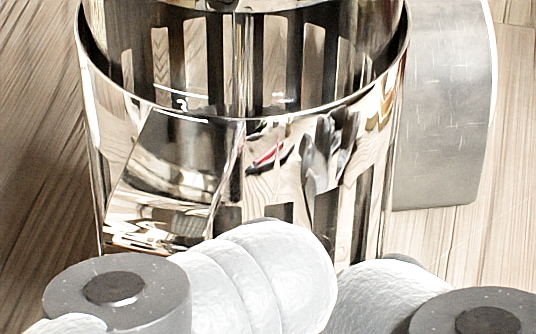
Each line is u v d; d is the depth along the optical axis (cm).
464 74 34.8
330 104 24.3
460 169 36.5
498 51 44.2
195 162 22.9
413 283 19.0
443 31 34.8
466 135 35.7
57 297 16.7
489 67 34.9
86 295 16.6
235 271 17.3
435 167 36.3
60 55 43.6
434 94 34.8
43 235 36.8
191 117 23.9
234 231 18.4
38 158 39.5
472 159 36.3
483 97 35.1
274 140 24.3
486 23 35.3
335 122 24.7
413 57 34.5
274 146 24.4
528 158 39.8
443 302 18.4
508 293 18.4
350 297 19.2
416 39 34.6
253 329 17.3
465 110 35.2
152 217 21.9
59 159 39.4
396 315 18.5
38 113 41.2
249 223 19.1
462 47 34.7
